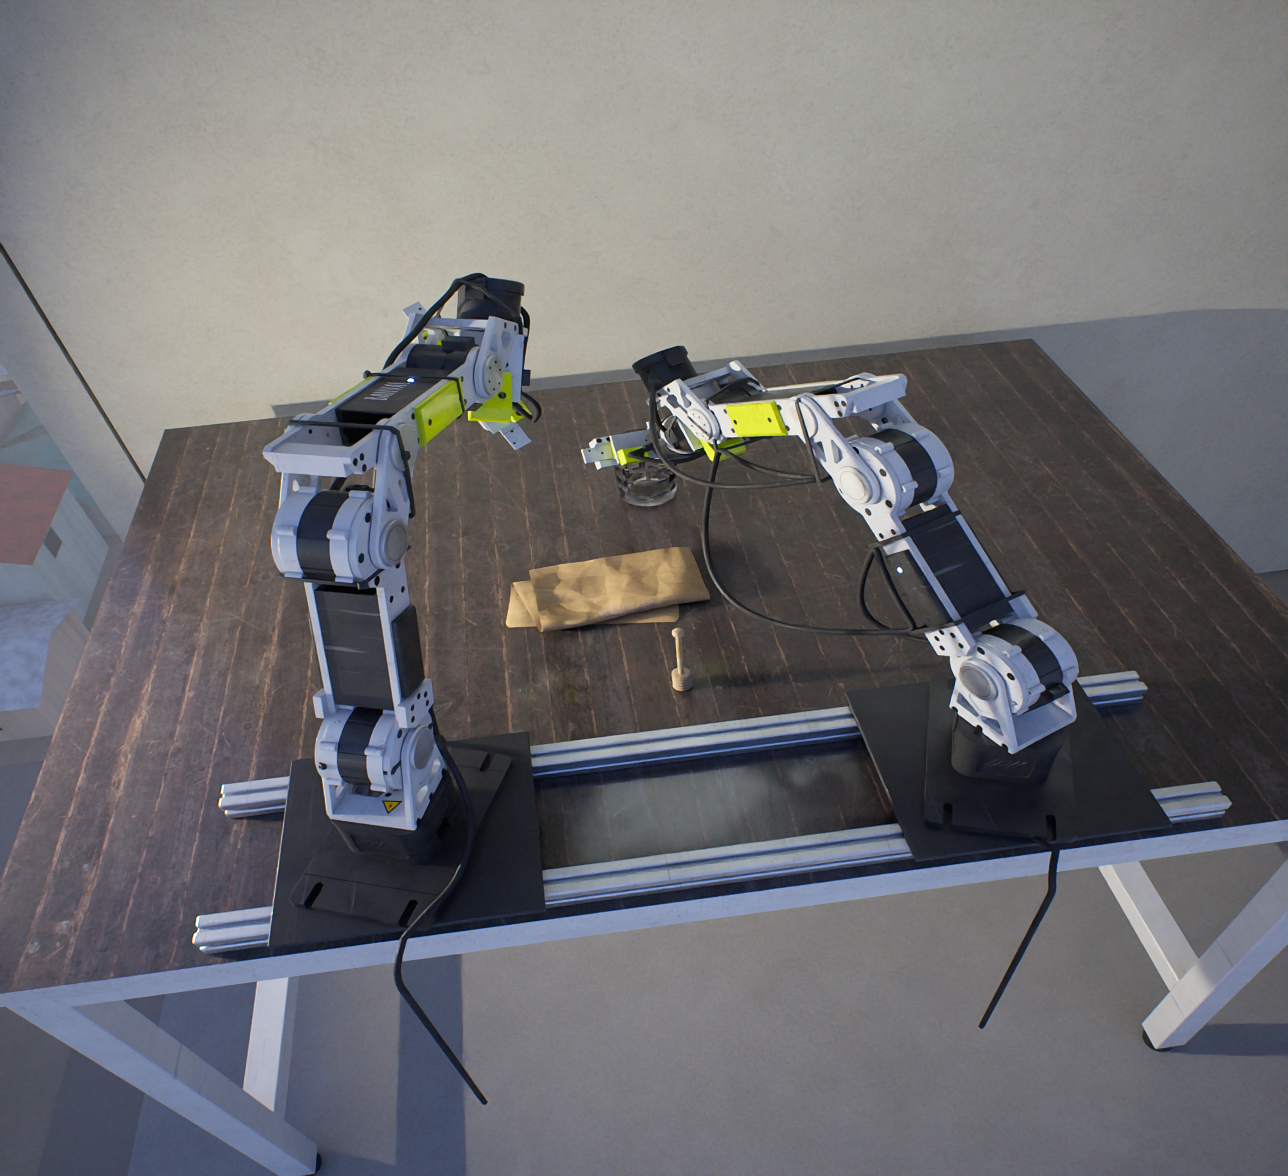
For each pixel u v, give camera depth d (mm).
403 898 925
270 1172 1569
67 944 955
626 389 1662
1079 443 1484
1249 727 1078
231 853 1022
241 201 1482
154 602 1319
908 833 961
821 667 1174
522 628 1248
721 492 1437
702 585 1275
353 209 1511
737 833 1010
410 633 845
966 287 1747
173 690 1198
